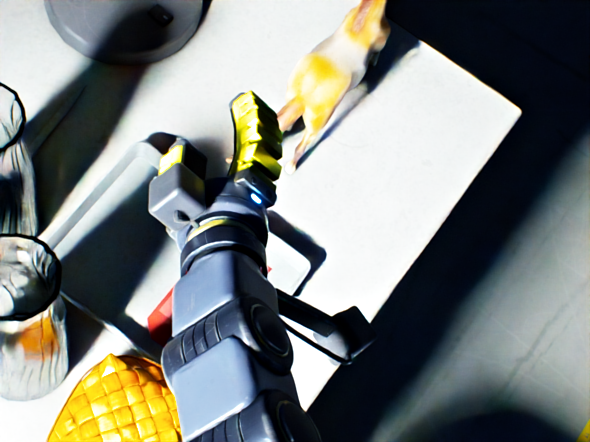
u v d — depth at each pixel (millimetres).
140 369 989
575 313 2142
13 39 1174
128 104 1168
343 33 1096
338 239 1150
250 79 1200
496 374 2074
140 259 1106
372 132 1200
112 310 1083
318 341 694
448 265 2137
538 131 2272
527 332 2113
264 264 640
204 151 1162
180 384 576
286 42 1223
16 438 1031
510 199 2207
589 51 2360
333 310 1122
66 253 1096
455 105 1227
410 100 1221
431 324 2089
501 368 2079
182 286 621
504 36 2341
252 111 701
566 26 2374
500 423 2042
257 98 716
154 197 643
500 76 2304
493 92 1241
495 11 2360
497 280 2141
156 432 958
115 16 1171
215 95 1187
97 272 1094
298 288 1125
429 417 2025
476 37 2329
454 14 2341
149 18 1177
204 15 1219
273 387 566
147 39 1171
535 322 2123
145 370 991
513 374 2079
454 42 2317
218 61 1202
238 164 677
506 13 2362
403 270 1150
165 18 1173
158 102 1174
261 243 645
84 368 1063
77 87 1166
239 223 648
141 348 1053
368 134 1198
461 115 1224
